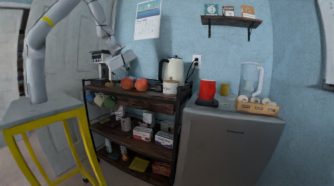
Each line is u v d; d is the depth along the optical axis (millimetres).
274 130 336
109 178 828
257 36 680
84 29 861
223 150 432
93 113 1130
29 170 161
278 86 588
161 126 960
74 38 787
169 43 956
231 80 829
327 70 166
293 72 421
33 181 159
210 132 441
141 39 1044
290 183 256
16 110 201
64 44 715
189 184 531
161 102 577
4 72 551
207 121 438
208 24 790
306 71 310
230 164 428
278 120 331
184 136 486
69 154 814
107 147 1010
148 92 651
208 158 463
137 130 803
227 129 413
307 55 290
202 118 443
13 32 545
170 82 572
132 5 1009
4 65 534
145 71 1090
